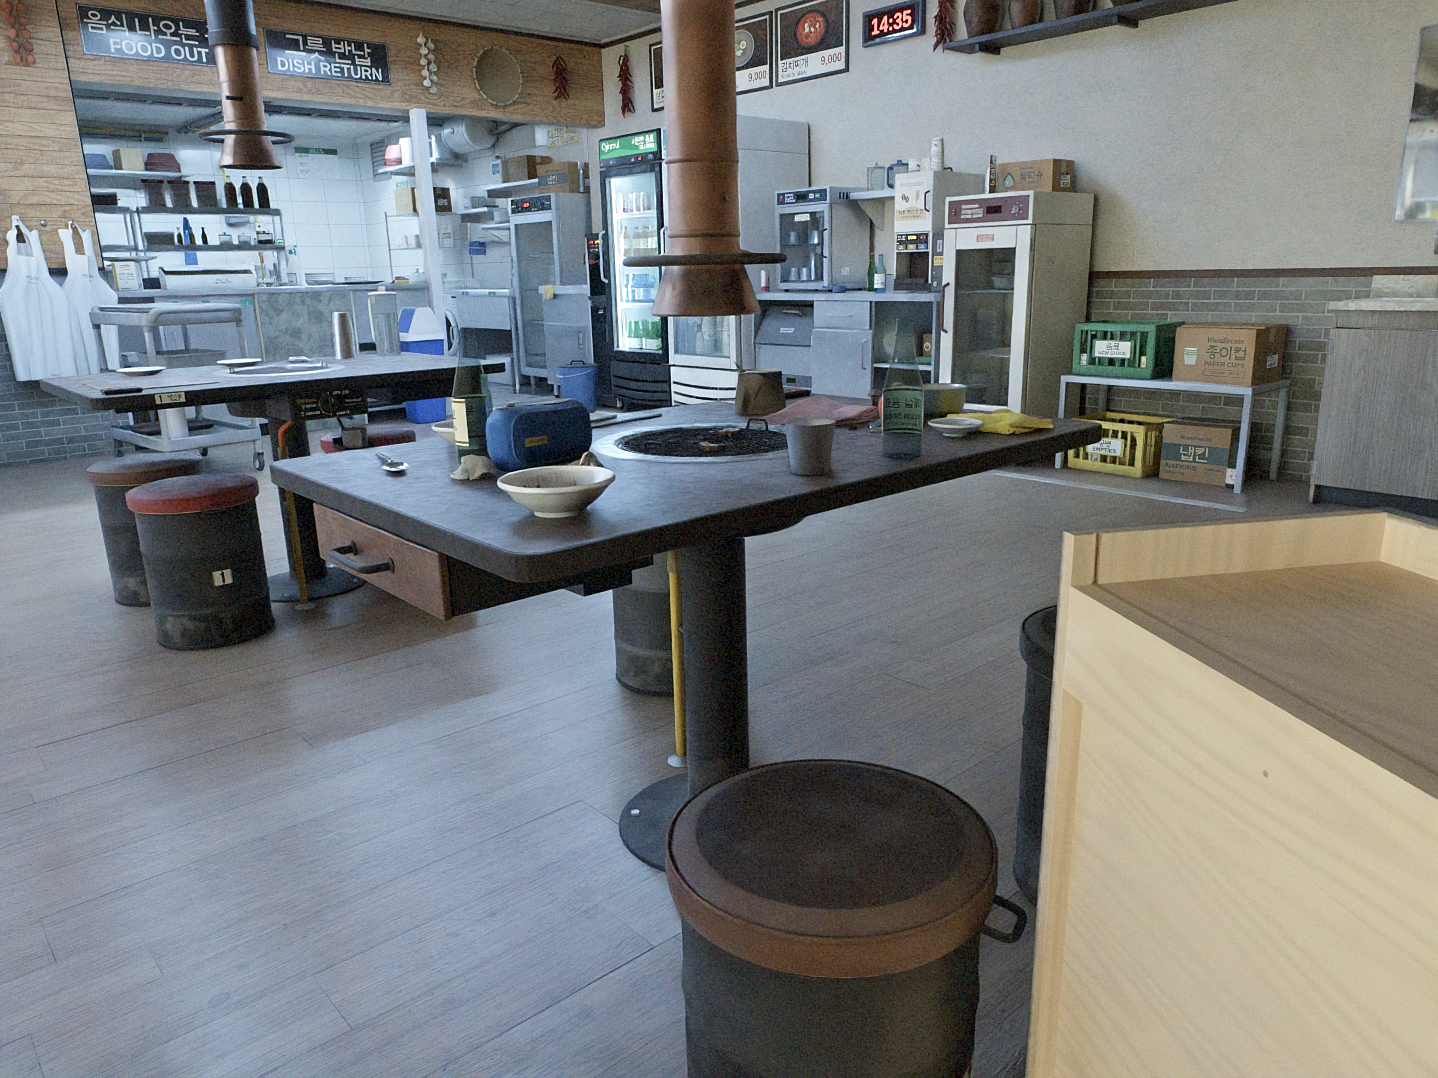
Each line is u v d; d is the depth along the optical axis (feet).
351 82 21.701
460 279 32.428
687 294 5.139
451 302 32.279
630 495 4.288
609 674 8.504
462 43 23.159
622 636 8.119
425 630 9.661
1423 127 13.224
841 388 19.028
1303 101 14.243
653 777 6.761
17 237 18.252
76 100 28.898
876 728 7.400
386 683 8.427
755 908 2.986
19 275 18.180
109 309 17.150
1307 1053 1.997
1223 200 15.283
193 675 8.693
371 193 39.552
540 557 3.438
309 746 7.332
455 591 3.977
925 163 18.496
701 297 5.123
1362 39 13.587
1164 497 14.254
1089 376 15.892
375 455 5.391
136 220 35.193
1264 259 15.018
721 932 3.007
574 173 27.360
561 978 4.857
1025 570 11.094
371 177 39.278
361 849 5.992
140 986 4.870
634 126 25.180
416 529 3.983
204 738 7.493
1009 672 8.350
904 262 18.150
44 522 14.414
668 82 5.005
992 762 6.856
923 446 5.276
